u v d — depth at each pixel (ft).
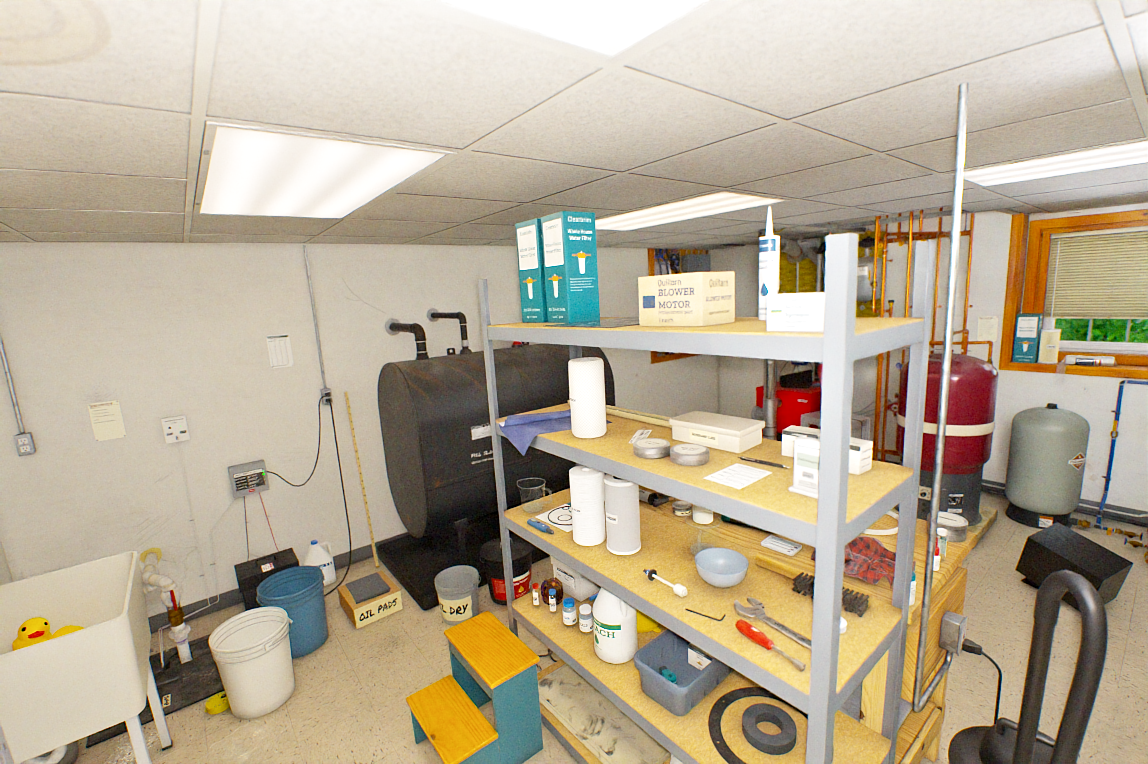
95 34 2.280
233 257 9.376
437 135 4.094
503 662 6.094
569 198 7.138
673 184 6.570
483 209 7.608
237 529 9.880
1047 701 6.561
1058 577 3.406
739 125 4.271
